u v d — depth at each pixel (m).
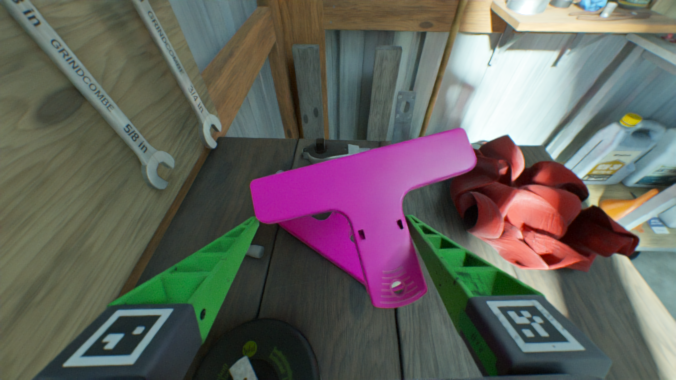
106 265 0.223
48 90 0.176
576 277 0.275
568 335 0.070
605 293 0.264
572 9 0.700
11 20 0.156
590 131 1.153
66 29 0.186
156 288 0.093
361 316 0.248
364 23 0.816
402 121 0.357
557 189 0.286
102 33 0.213
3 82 0.153
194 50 0.427
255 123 0.720
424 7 0.777
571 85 0.990
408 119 0.355
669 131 0.952
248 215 0.325
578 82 0.980
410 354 0.228
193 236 0.305
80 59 0.196
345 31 0.870
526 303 0.081
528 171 0.353
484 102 1.058
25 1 0.145
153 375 0.063
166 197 0.295
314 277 0.273
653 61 0.760
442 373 0.219
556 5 0.707
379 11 0.789
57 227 0.184
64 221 0.188
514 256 0.263
